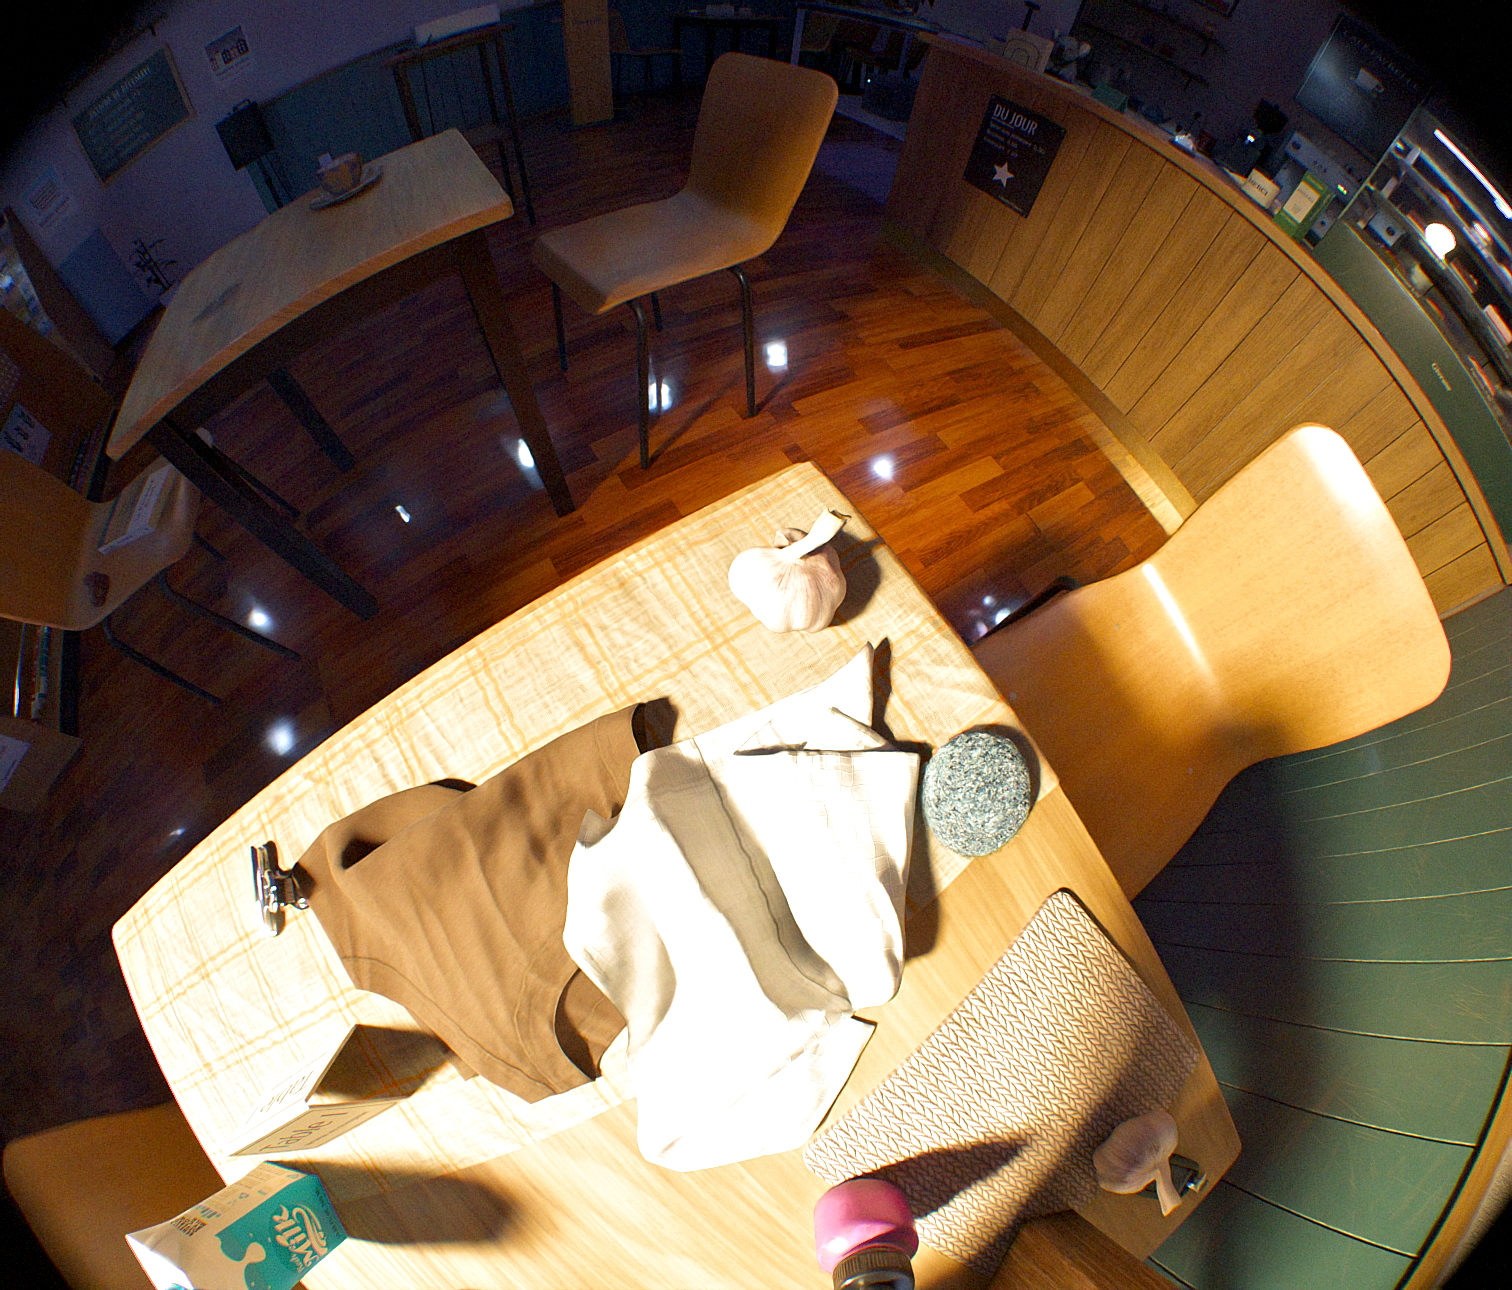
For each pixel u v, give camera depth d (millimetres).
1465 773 306
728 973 199
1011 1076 209
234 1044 172
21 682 630
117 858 737
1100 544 1234
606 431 1208
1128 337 1126
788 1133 192
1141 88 1207
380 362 1273
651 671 264
